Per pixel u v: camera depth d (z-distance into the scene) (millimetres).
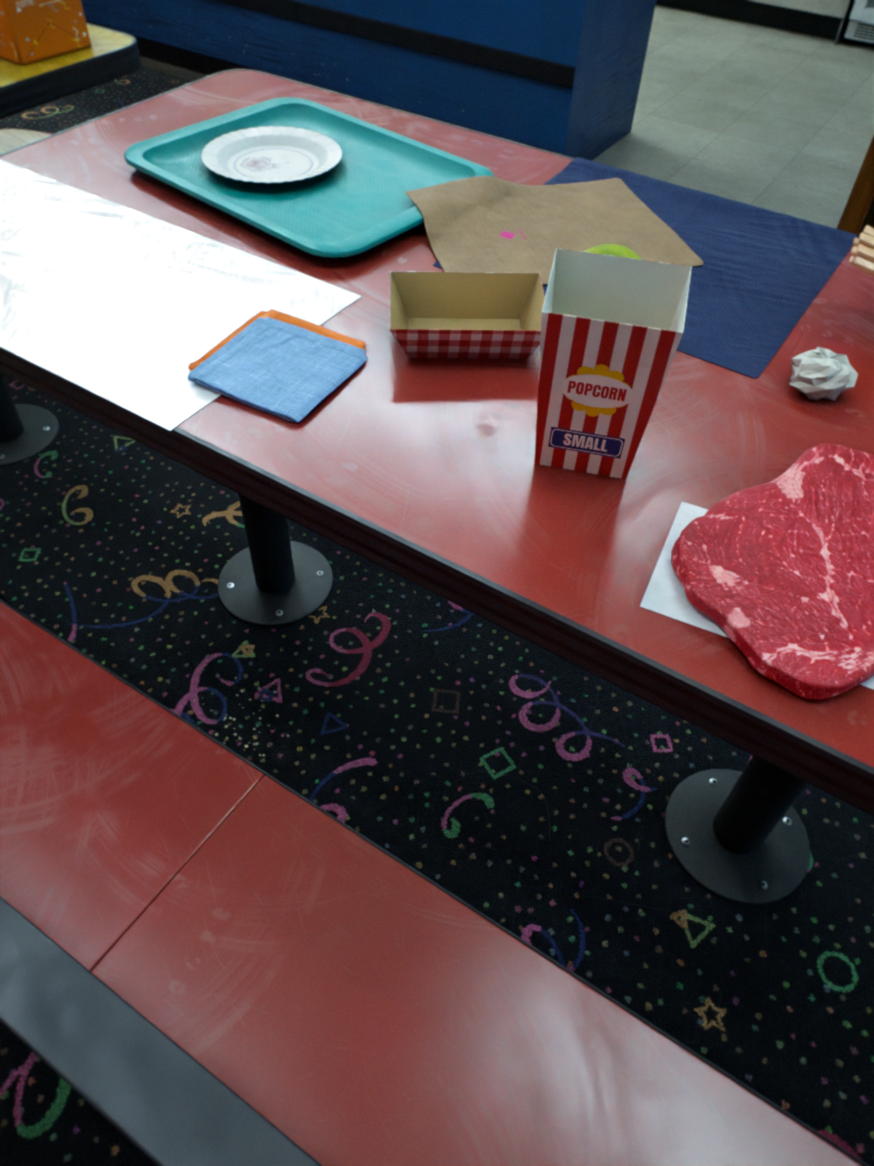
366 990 694
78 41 1367
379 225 948
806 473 684
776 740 546
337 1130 628
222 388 749
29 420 1882
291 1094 643
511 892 1207
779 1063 1071
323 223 983
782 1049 1082
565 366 624
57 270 895
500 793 1312
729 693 555
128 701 876
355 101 1262
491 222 995
